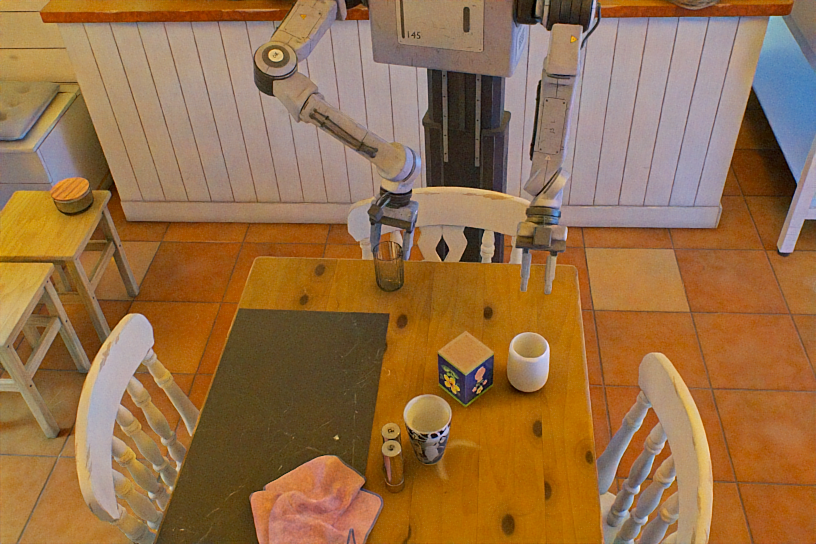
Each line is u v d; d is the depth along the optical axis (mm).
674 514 1356
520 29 1739
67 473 2322
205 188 3086
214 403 1534
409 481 1387
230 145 2940
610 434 2343
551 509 1334
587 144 2824
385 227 1881
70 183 2524
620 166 2877
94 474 1332
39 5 2944
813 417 2355
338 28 2595
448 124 2117
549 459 1408
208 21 2559
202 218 3174
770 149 3401
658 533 1403
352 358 1606
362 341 1639
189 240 3108
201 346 2679
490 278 1767
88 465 1327
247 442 1462
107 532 2173
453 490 1370
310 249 3034
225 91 2786
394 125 2830
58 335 2748
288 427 1484
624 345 2600
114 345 1534
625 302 2748
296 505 1329
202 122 2881
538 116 1459
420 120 2808
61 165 3006
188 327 2749
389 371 1577
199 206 3133
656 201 2970
